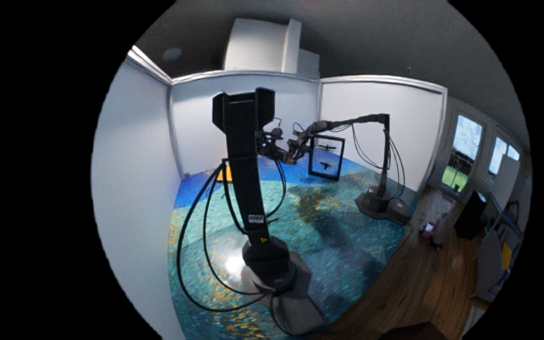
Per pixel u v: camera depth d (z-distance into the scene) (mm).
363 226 511
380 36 815
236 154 157
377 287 835
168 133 487
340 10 511
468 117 1300
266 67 936
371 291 809
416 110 617
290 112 1130
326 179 847
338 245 429
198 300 156
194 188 627
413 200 673
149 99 186
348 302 242
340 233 479
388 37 773
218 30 560
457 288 405
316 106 1269
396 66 1530
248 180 174
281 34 797
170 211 396
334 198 677
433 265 865
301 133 652
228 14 357
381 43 972
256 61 844
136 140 152
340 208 610
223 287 233
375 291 801
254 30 624
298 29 813
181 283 58
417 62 1049
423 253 1062
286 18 680
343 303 241
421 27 314
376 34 801
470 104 1067
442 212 1681
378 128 890
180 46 427
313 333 151
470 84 549
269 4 394
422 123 615
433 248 1080
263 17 594
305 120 1271
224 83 662
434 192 2324
